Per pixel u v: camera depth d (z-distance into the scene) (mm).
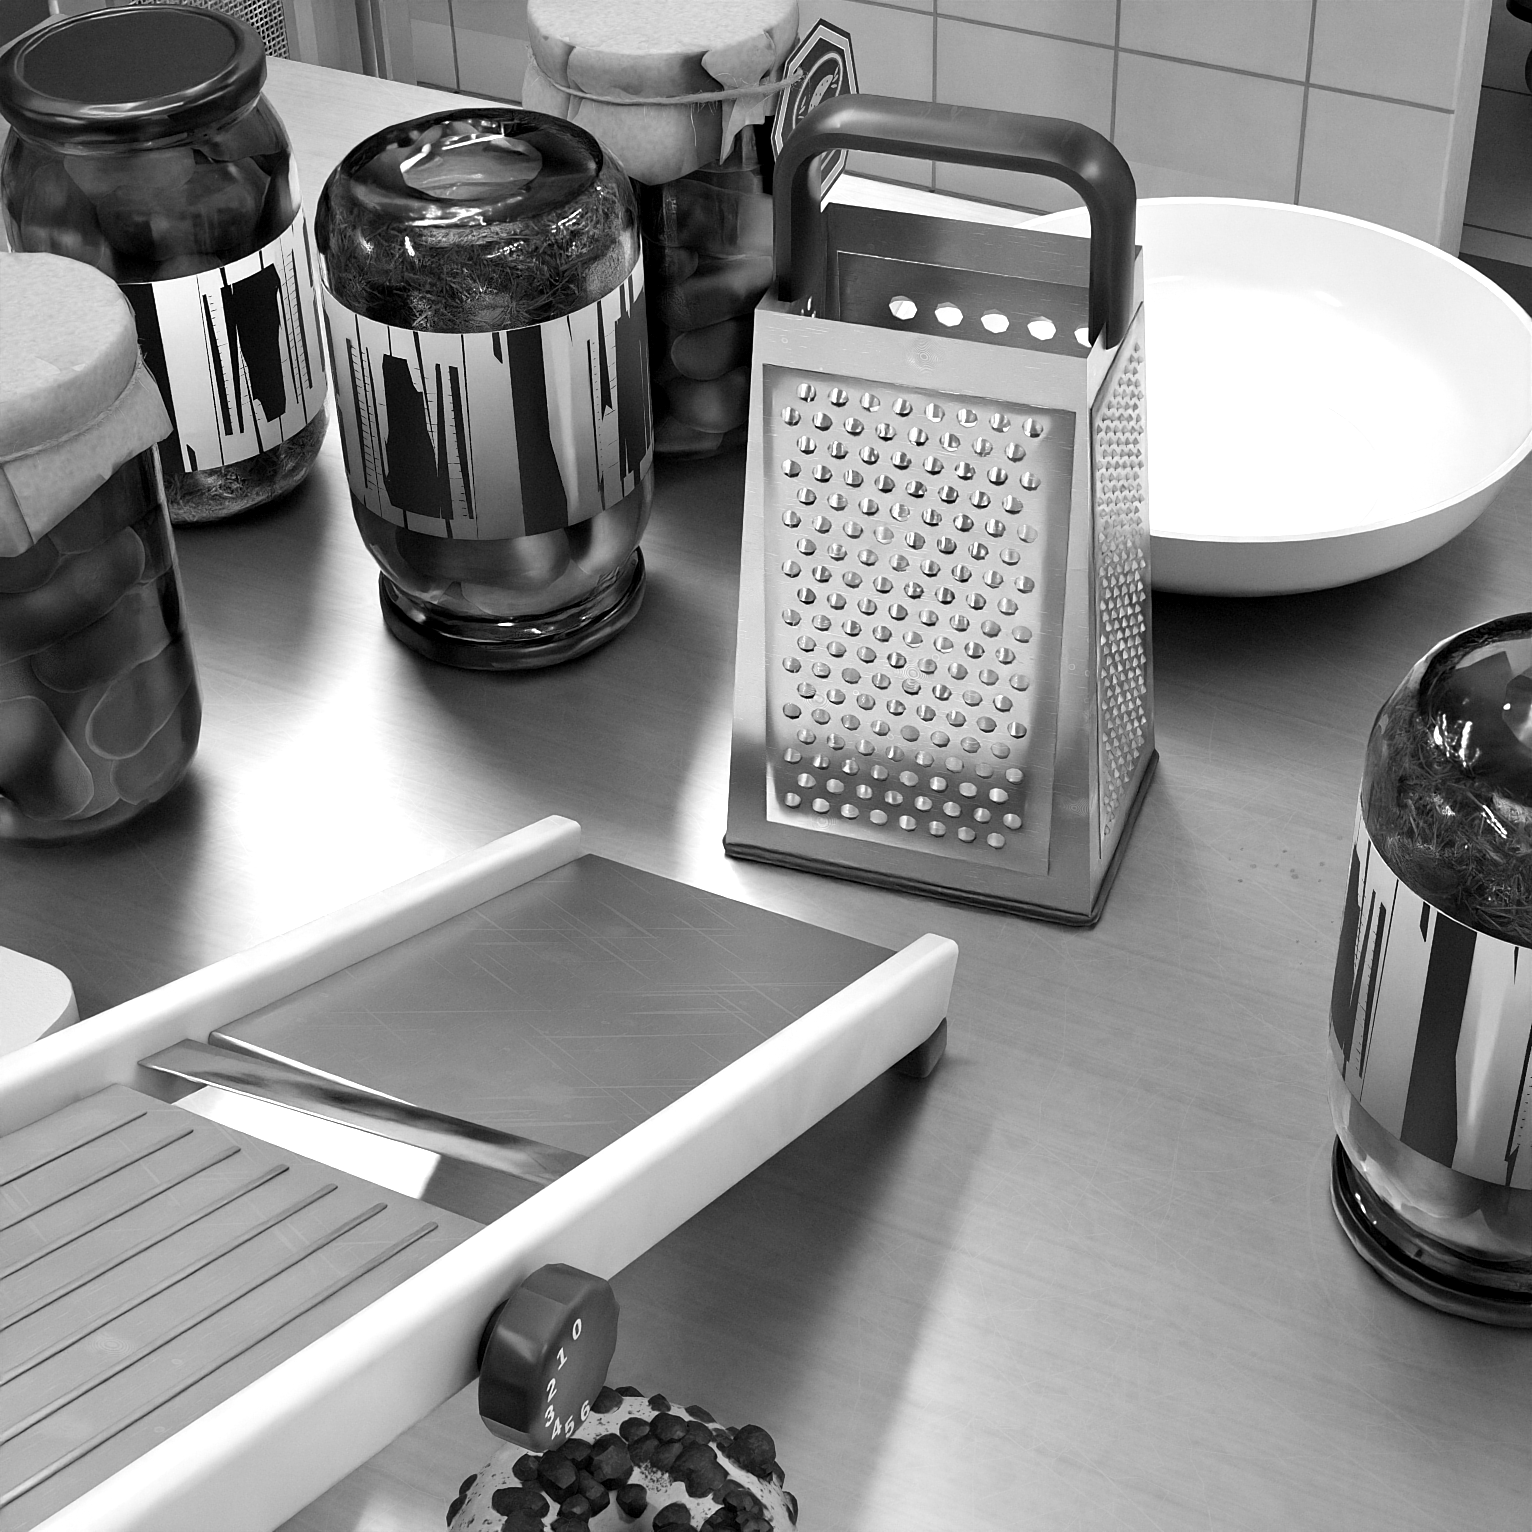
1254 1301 690
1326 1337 680
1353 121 2786
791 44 908
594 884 773
